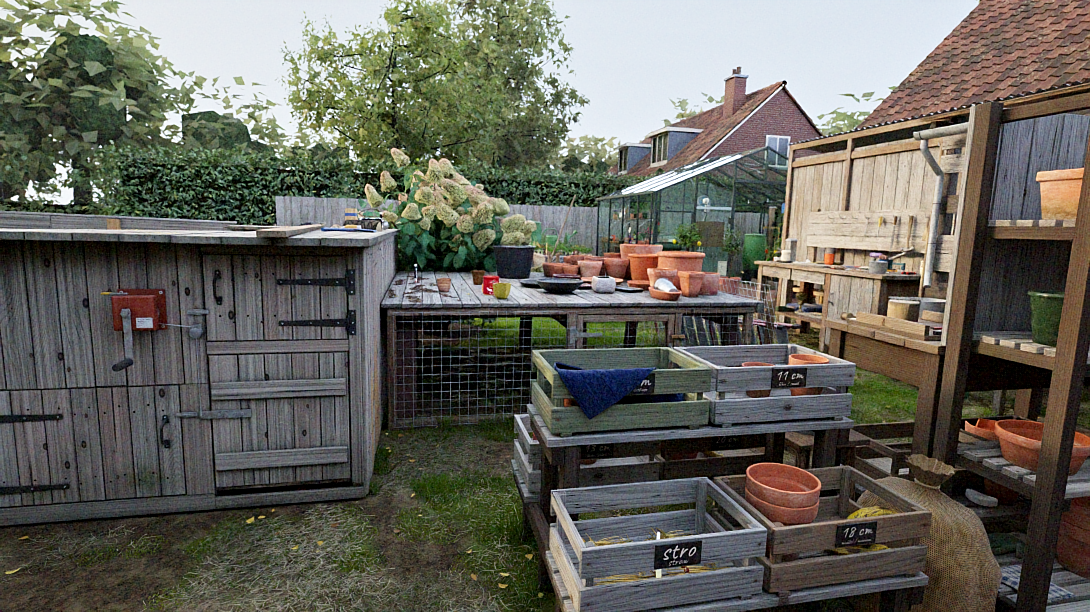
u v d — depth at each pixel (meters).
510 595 1.701
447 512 2.203
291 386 2.147
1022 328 1.771
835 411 1.608
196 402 2.095
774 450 1.853
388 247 3.774
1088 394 3.948
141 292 1.999
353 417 2.232
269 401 2.153
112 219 4.480
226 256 2.049
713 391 1.799
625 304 3.249
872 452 2.314
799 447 1.903
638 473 1.821
